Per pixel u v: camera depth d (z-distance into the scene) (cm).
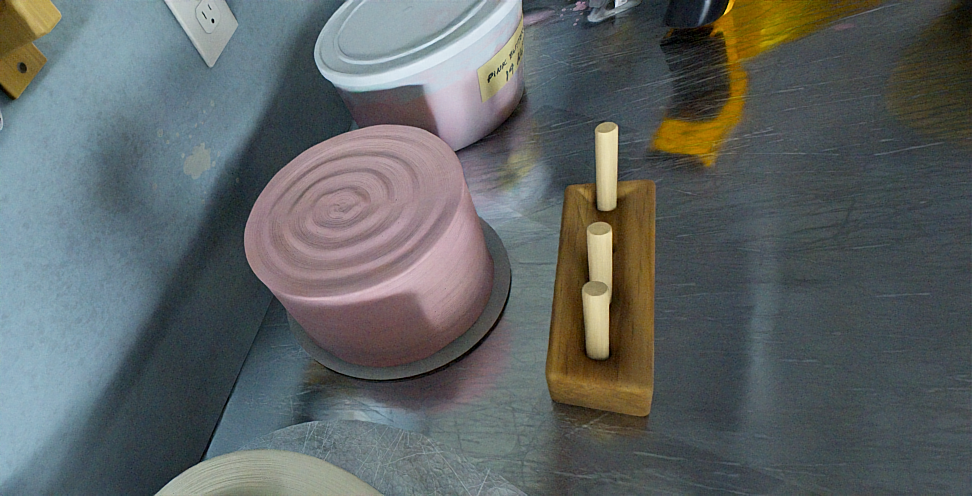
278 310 44.4
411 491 29.1
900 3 30.1
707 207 29.8
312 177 36.6
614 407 26.1
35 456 39.6
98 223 42.0
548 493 26.4
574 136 37.5
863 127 27.7
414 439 30.6
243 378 42.3
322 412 36.4
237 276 56.5
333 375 37.6
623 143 35.0
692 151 32.1
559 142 38.0
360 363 36.3
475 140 42.3
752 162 29.8
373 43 40.6
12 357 37.4
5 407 37.3
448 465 28.7
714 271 27.8
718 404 24.6
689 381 25.8
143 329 46.7
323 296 29.5
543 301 32.1
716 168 30.7
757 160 29.7
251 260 35.0
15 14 28.6
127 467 46.8
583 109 38.4
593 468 26.0
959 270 22.6
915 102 27.0
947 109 26.1
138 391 47.0
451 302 30.7
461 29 35.3
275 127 59.2
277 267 33.5
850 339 23.3
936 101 26.5
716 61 34.6
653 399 26.2
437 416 31.8
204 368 53.7
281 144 60.4
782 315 25.2
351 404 35.5
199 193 50.7
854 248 25.1
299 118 62.8
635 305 25.7
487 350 32.3
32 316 38.3
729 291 26.9
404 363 34.6
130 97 43.2
